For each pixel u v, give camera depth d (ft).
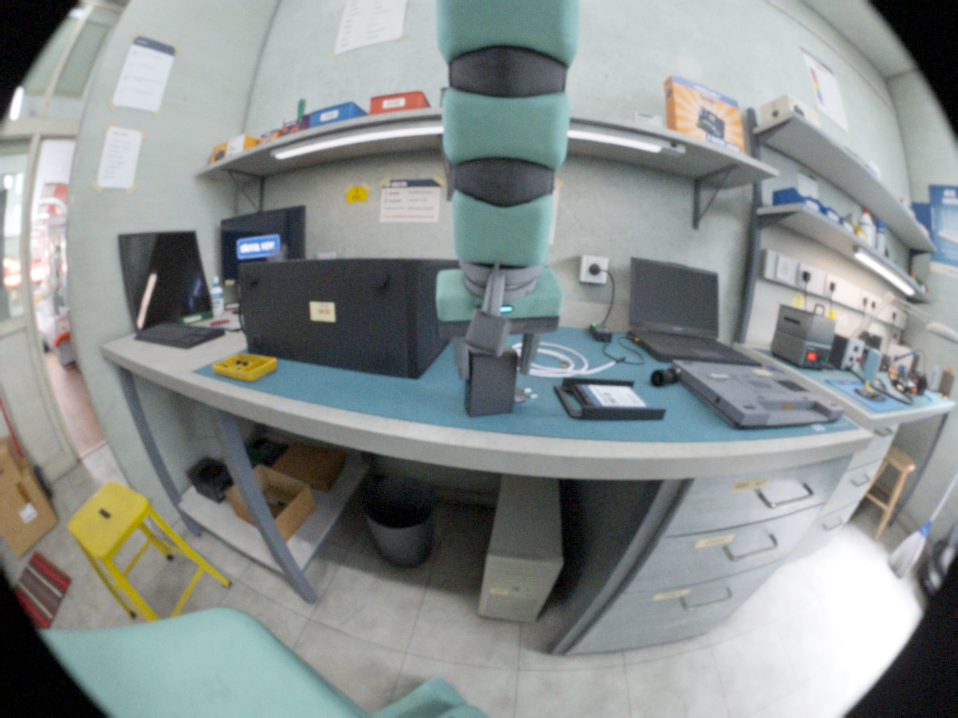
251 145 2.452
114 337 1.681
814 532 1.325
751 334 2.667
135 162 1.451
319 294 1.454
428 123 2.019
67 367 4.993
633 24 1.904
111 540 0.825
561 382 1.563
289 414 1.091
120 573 0.744
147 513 1.313
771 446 0.876
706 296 2.525
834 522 1.265
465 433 1.073
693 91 1.726
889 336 1.971
